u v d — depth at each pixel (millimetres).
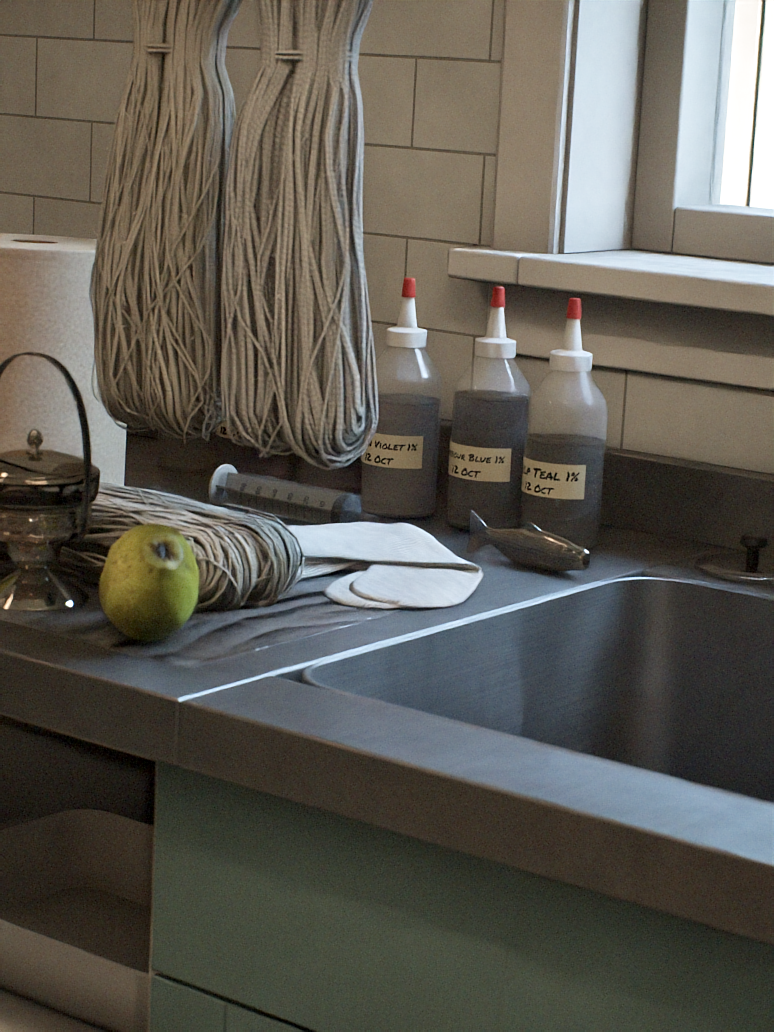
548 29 1848
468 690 1540
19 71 2221
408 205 1961
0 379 1749
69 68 2180
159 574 1394
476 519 1727
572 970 1197
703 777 1686
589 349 1862
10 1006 1598
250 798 1319
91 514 1561
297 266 1431
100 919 1747
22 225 2245
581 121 1869
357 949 1284
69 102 2186
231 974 1346
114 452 1809
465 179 1922
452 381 1956
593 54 1867
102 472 1798
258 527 1545
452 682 1524
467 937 1236
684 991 1156
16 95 2227
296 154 1418
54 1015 1587
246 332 1461
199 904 1354
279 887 1314
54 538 1489
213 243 1498
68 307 1749
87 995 1555
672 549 1785
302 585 1606
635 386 1847
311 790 1263
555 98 1853
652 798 1182
